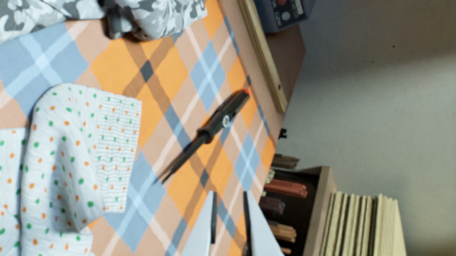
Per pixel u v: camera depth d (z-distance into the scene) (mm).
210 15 401
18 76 214
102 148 259
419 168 756
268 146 505
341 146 803
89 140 249
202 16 376
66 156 212
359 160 807
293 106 789
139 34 288
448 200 776
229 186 411
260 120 491
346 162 826
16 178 207
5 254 196
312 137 821
